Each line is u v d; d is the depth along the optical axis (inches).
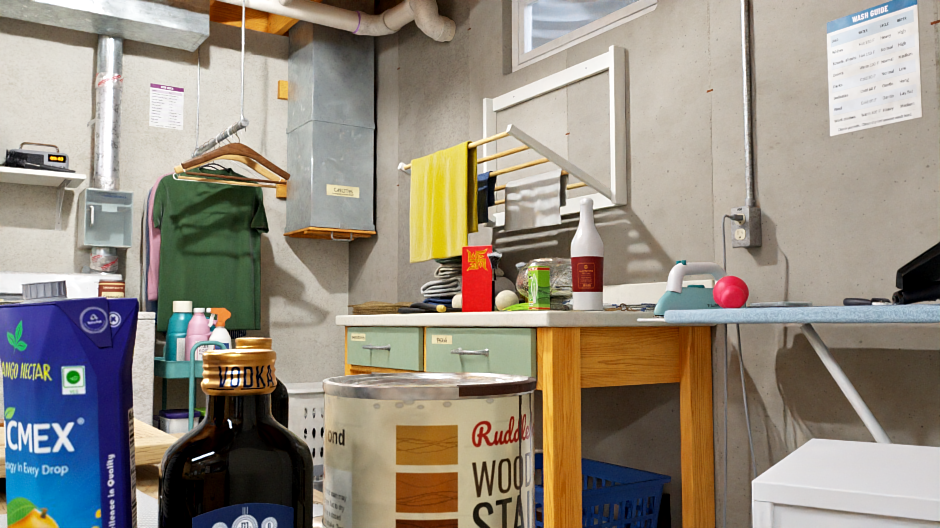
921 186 68.88
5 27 133.17
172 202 133.30
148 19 131.24
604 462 94.26
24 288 11.83
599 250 78.37
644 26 97.04
